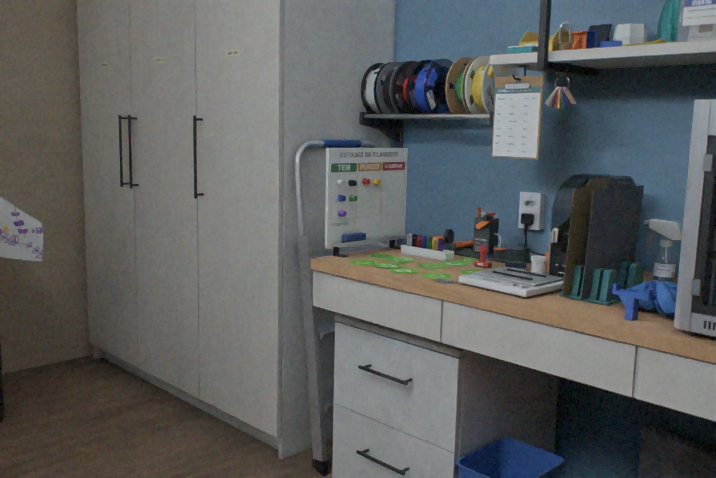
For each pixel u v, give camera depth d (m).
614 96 2.120
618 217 1.730
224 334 2.712
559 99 1.972
